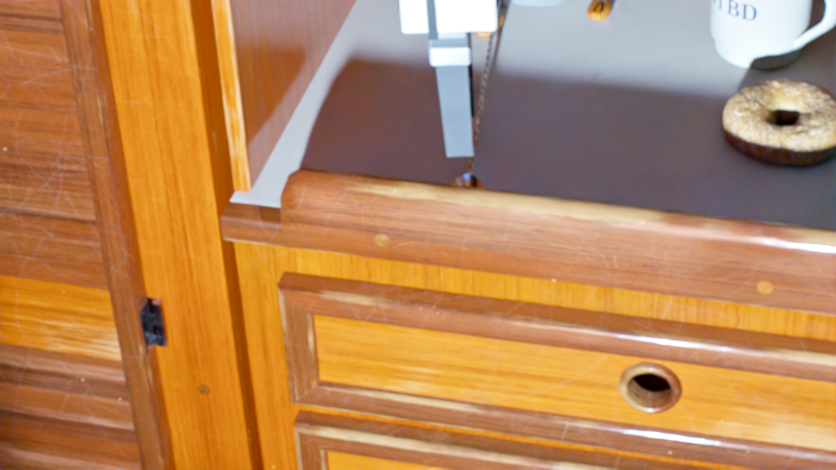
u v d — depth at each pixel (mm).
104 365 1471
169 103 1313
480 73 1435
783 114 1349
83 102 1307
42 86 1315
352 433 1402
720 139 1349
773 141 1311
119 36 1290
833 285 1202
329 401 1384
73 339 1459
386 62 1455
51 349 1473
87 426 1517
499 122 1381
